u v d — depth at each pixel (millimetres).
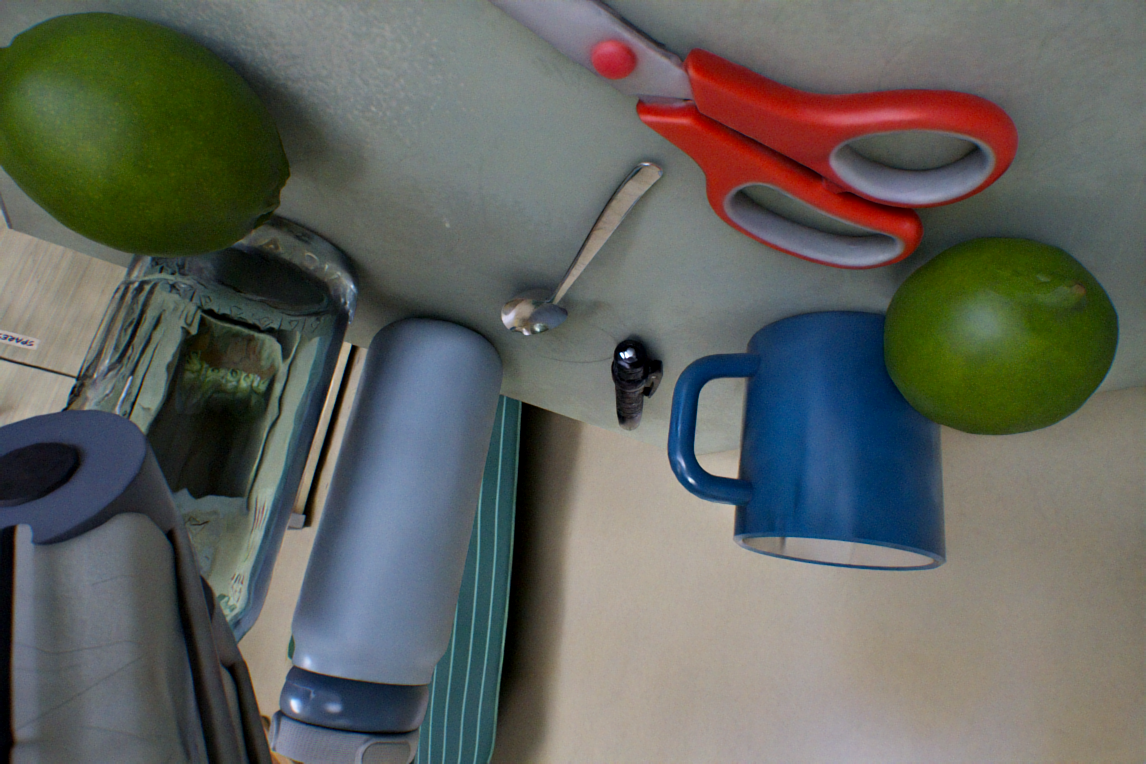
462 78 189
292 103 210
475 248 279
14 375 1330
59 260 1413
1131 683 276
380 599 293
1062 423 328
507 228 261
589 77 182
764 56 166
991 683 317
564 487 694
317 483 1645
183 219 175
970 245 206
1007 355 188
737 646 447
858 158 189
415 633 297
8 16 194
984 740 312
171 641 52
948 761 322
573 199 236
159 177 166
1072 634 298
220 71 177
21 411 1323
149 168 164
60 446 60
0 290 1348
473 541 659
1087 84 159
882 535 241
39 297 1380
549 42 162
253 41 188
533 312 321
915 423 260
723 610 467
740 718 427
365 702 283
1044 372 187
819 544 315
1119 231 206
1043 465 329
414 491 311
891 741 346
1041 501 325
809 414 264
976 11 146
